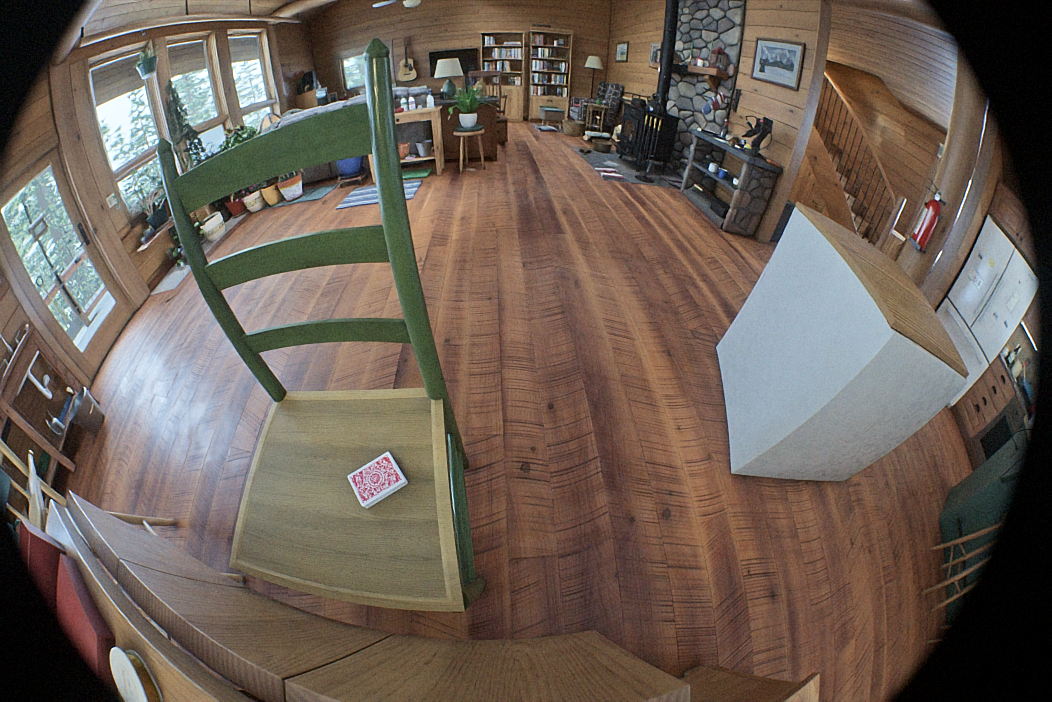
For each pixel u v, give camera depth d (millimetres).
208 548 554
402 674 155
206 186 263
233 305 1474
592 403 1067
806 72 918
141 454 701
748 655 351
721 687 227
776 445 640
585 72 4626
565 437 979
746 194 1819
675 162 3121
